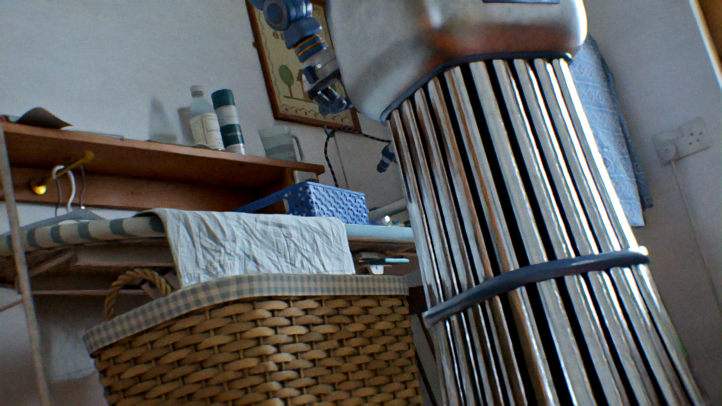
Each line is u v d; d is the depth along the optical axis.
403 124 1.807
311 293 1.413
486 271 1.622
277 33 3.186
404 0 1.688
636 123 3.012
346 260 2.045
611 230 1.680
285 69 3.153
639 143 3.003
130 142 2.291
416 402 1.571
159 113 2.656
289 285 1.377
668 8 2.977
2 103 2.271
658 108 2.977
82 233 1.665
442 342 1.729
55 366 1.925
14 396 2.042
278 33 3.191
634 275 1.673
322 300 1.439
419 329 3.244
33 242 1.636
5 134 2.045
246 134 2.906
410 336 1.600
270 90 3.047
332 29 1.883
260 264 1.857
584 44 2.973
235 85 2.944
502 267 1.600
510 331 1.599
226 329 1.303
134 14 2.712
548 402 1.523
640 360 1.586
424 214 1.767
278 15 1.998
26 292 1.386
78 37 2.523
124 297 2.138
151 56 2.708
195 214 1.785
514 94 1.698
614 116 2.935
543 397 1.529
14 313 2.108
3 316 2.086
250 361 1.301
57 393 2.123
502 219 1.614
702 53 2.914
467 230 1.657
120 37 2.640
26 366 2.087
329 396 1.400
